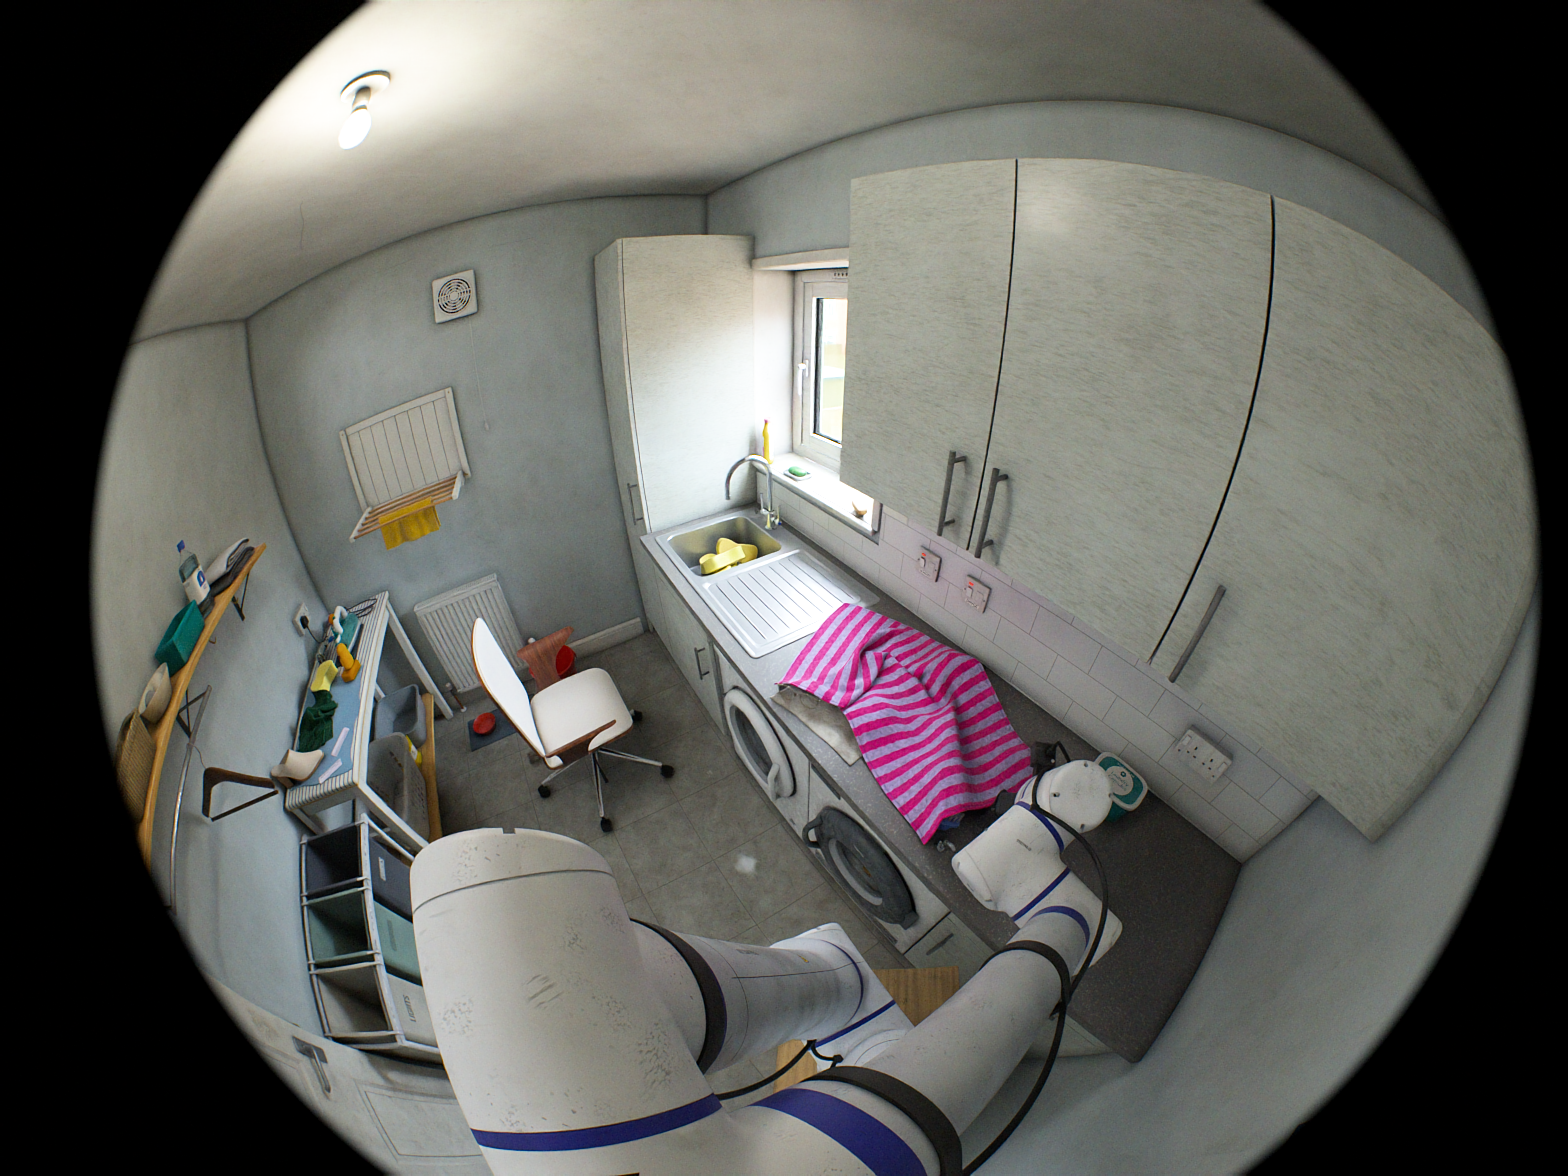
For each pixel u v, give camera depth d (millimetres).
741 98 683
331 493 1220
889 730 1103
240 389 582
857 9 311
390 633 1680
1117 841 814
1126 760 970
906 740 1084
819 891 1531
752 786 1933
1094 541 623
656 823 1736
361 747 944
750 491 2176
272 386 774
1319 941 191
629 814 1755
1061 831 474
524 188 1007
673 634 2150
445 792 1641
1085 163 373
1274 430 335
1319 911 244
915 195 621
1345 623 293
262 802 486
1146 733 905
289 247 364
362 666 1164
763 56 482
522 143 647
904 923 1084
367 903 576
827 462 2006
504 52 234
